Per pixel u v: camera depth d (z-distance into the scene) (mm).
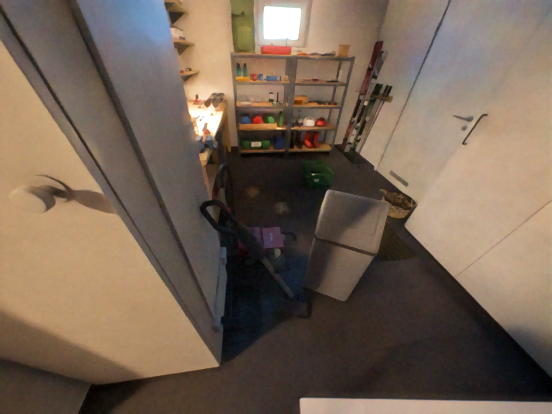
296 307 1309
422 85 2215
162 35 525
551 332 1010
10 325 491
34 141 229
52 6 220
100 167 279
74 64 244
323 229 1068
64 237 329
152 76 453
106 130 294
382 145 2924
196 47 2687
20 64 187
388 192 2285
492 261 1242
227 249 1753
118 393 989
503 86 1141
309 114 3470
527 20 1378
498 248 1208
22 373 700
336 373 1074
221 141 2312
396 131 2637
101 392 991
